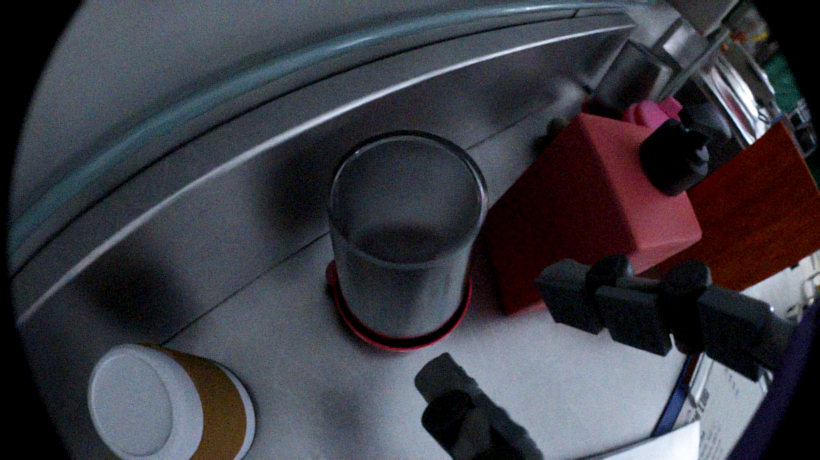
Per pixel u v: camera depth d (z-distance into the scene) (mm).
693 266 64
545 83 289
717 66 823
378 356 221
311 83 141
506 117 301
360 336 201
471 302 253
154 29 67
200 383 112
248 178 128
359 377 212
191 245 132
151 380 90
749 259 246
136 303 128
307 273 229
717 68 819
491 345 244
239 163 117
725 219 237
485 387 231
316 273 230
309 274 229
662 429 252
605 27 263
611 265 88
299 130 128
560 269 104
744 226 228
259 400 189
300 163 147
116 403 81
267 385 194
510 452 56
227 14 83
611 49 337
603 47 308
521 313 245
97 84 64
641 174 160
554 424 233
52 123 58
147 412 85
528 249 225
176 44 78
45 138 58
